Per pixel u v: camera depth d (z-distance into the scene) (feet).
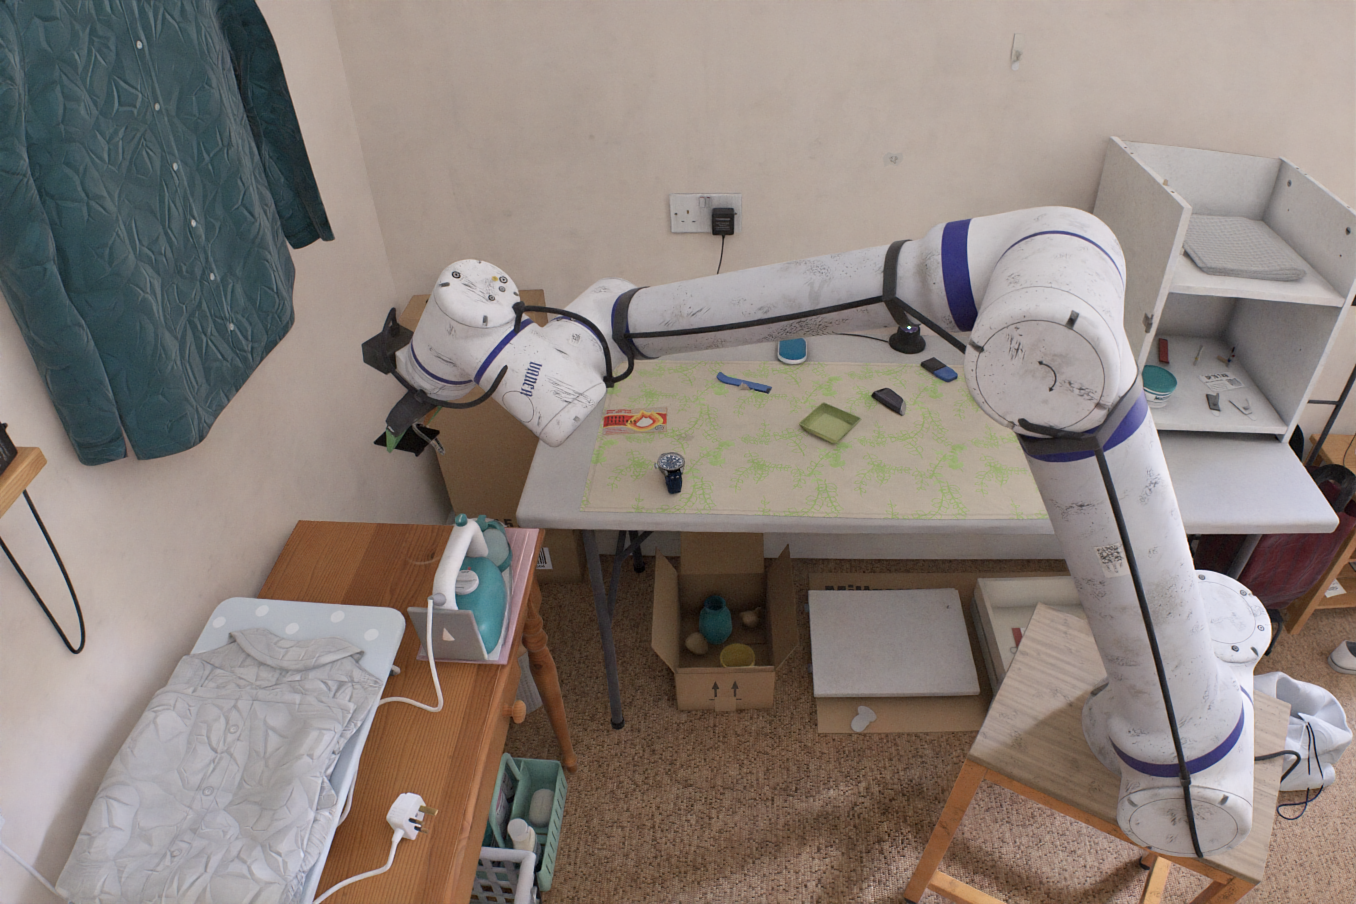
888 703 6.191
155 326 2.830
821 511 4.446
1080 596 2.480
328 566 4.163
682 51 4.707
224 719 2.952
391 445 3.630
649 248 5.604
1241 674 2.930
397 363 3.444
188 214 3.066
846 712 6.147
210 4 3.042
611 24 4.611
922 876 4.660
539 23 4.615
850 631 6.619
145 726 2.842
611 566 7.416
